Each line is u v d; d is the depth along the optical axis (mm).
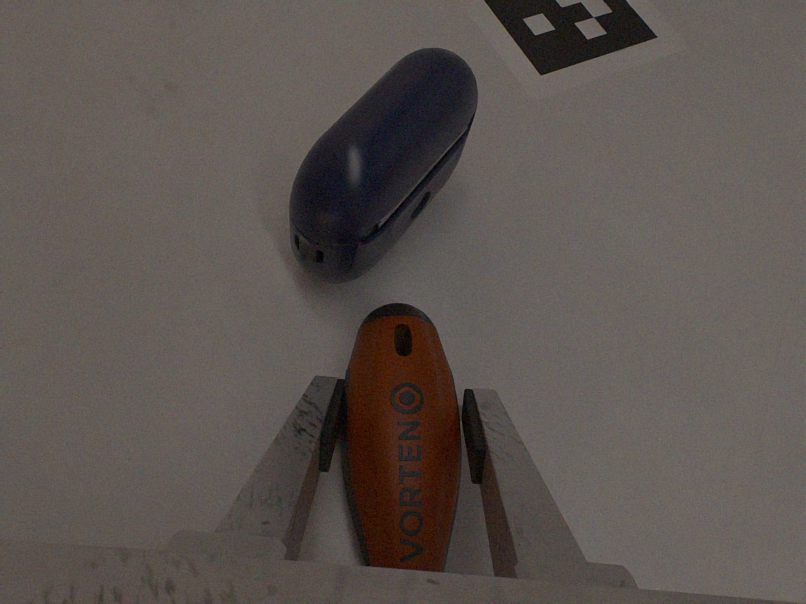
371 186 150
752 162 226
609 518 168
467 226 202
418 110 156
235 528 98
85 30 220
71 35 218
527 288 195
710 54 248
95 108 206
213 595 68
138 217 191
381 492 142
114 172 197
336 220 151
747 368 191
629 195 214
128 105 208
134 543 154
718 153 227
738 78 244
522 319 190
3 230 185
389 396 149
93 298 179
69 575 69
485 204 207
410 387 150
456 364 182
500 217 205
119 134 203
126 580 69
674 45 248
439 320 187
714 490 174
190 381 172
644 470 175
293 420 139
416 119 156
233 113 212
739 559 167
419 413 148
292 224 160
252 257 190
